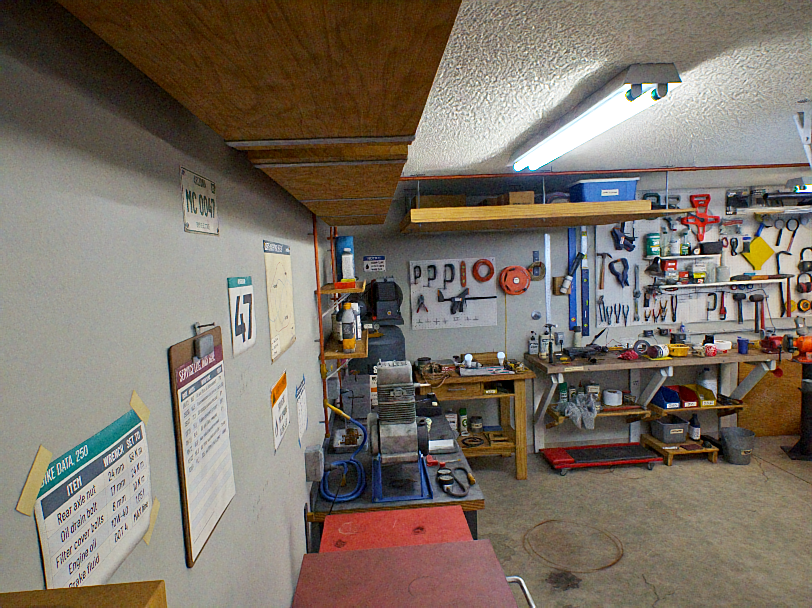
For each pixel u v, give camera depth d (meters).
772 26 1.227
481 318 4.563
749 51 1.377
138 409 0.597
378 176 1.254
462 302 4.503
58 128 0.470
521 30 1.191
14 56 0.416
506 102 1.738
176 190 0.753
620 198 3.344
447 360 4.506
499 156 2.702
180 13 0.409
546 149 2.159
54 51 0.470
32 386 0.417
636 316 4.631
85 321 0.498
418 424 2.082
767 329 4.713
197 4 0.396
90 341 0.505
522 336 4.628
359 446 2.490
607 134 2.298
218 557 0.859
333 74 0.557
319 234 2.871
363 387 3.038
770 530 3.295
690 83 1.626
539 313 4.612
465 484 2.137
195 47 0.474
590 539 3.284
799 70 1.553
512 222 3.576
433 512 1.911
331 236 3.304
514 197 3.376
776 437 4.857
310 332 2.245
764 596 2.683
